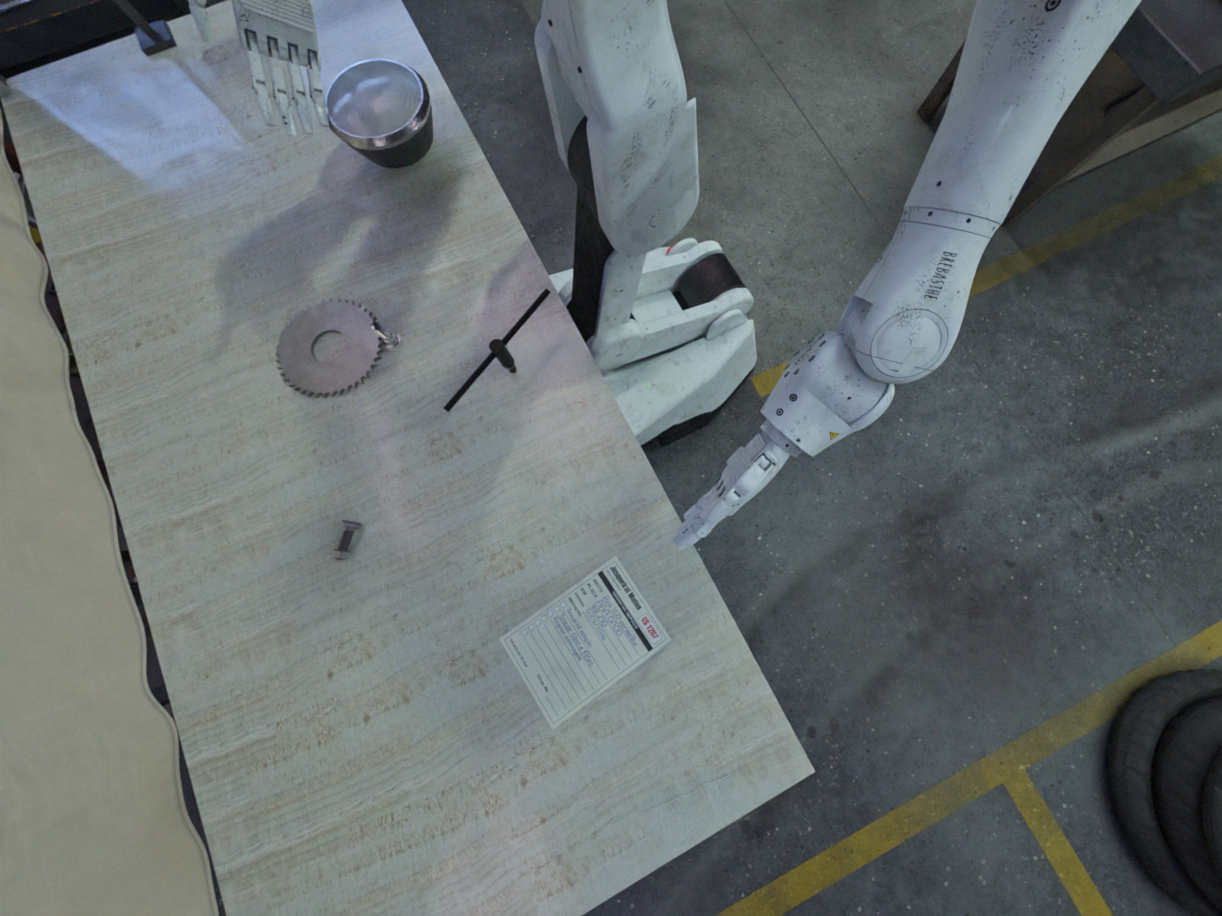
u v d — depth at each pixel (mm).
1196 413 1539
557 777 606
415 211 795
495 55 1884
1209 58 1109
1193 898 1174
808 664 1376
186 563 668
